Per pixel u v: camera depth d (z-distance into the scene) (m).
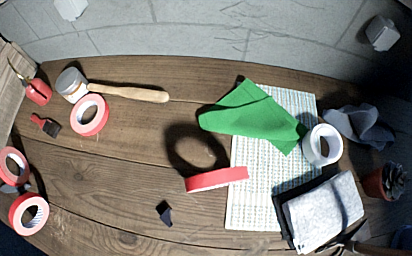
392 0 0.212
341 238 0.340
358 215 0.329
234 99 0.472
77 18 0.393
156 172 0.411
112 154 0.425
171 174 0.409
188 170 0.416
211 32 0.447
